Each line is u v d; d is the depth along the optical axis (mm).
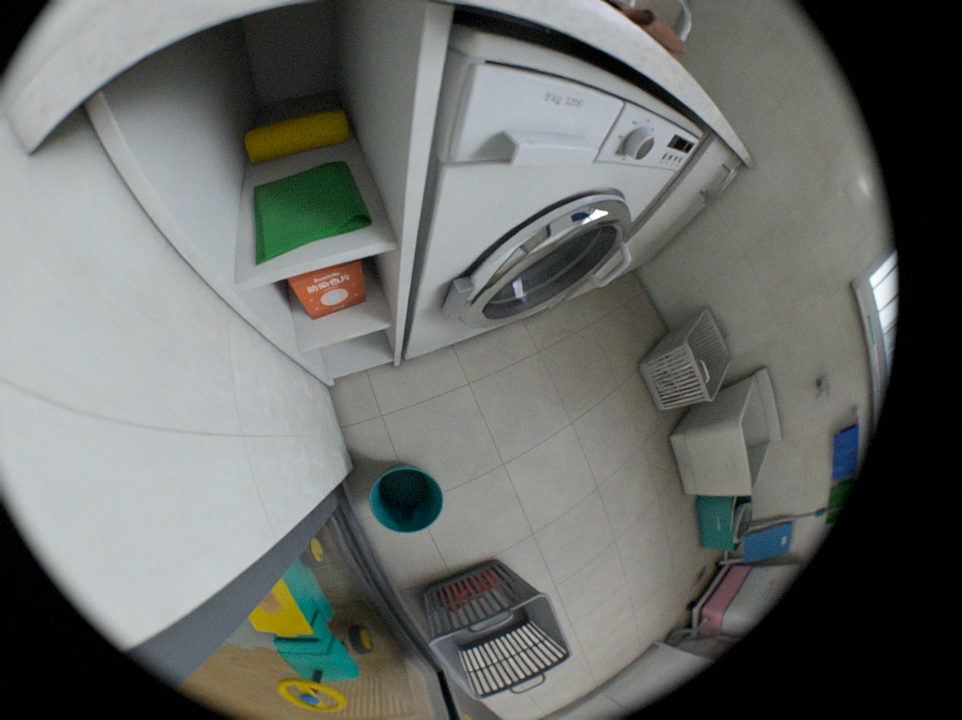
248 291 304
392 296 474
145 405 94
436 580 501
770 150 309
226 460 158
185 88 147
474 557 552
